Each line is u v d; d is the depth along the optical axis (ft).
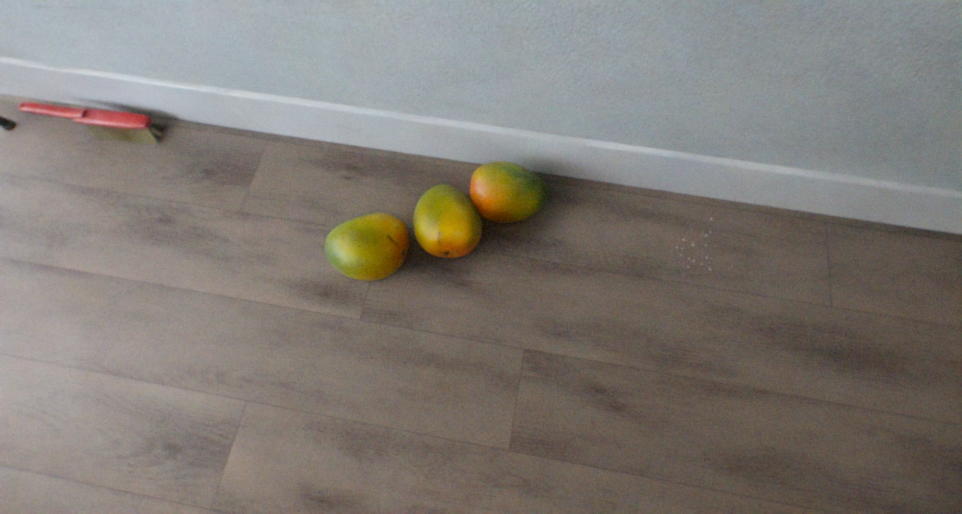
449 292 3.001
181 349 2.903
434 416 2.747
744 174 2.842
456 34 2.214
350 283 3.031
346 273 2.796
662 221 3.145
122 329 2.952
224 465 2.675
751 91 2.231
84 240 3.163
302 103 2.967
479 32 2.176
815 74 2.064
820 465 2.628
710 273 3.017
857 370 2.799
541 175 3.278
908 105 2.142
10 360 2.896
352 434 2.721
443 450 2.684
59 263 3.109
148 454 2.701
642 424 2.715
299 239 3.141
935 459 2.629
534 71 2.364
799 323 2.899
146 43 2.714
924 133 2.298
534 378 2.812
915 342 2.849
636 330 2.900
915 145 2.392
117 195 3.275
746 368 2.813
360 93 2.817
